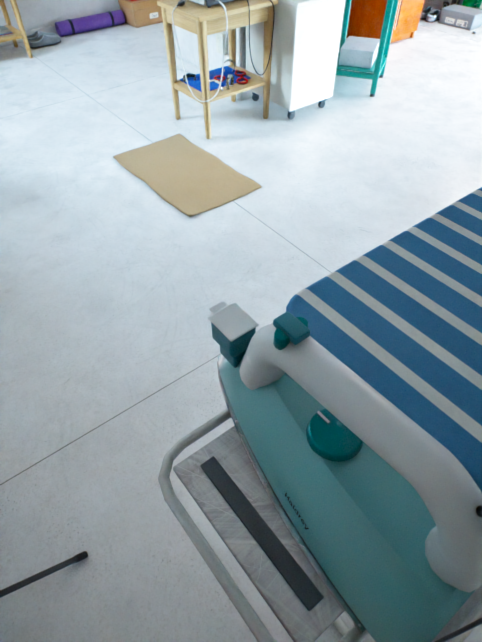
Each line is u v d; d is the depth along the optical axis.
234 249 1.999
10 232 2.101
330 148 2.602
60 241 2.052
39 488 1.290
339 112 2.919
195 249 2.002
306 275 1.880
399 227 2.093
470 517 0.244
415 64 3.471
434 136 2.685
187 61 3.368
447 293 0.541
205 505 0.385
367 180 2.367
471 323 0.509
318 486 0.322
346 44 3.040
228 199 2.250
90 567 1.152
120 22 4.196
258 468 0.396
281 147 2.616
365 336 0.498
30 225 2.136
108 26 4.168
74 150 2.621
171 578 1.133
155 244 2.029
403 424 0.268
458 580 0.265
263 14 2.435
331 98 3.067
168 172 2.436
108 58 3.637
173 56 2.612
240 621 1.070
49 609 1.091
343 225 2.108
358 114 2.896
